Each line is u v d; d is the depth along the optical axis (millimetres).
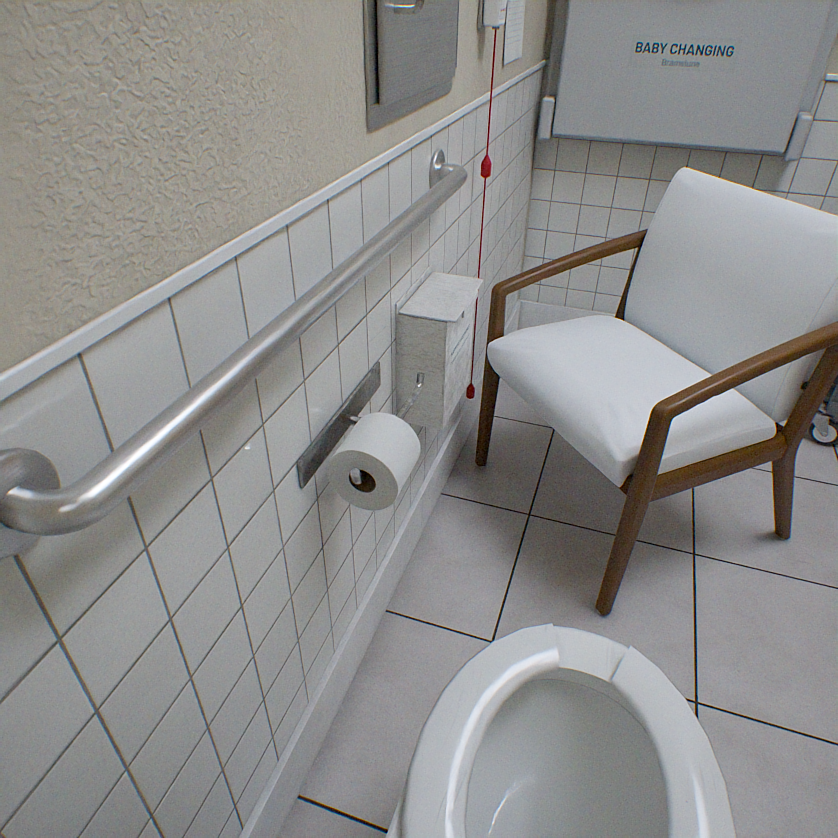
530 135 2083
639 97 1934
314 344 862
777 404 1378
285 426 829
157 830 725
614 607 1479
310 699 1133
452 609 1468
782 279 1315
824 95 1871
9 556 447
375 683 1312
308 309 682
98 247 479
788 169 2002
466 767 740
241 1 579
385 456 880
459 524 1695
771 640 1411
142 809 687
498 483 1834
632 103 1949
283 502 868
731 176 2064
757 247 1363
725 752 1205
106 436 525
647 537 1665
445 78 1102
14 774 503
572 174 2220
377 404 1160
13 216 408
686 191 1530
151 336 552
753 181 2052
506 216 1969
